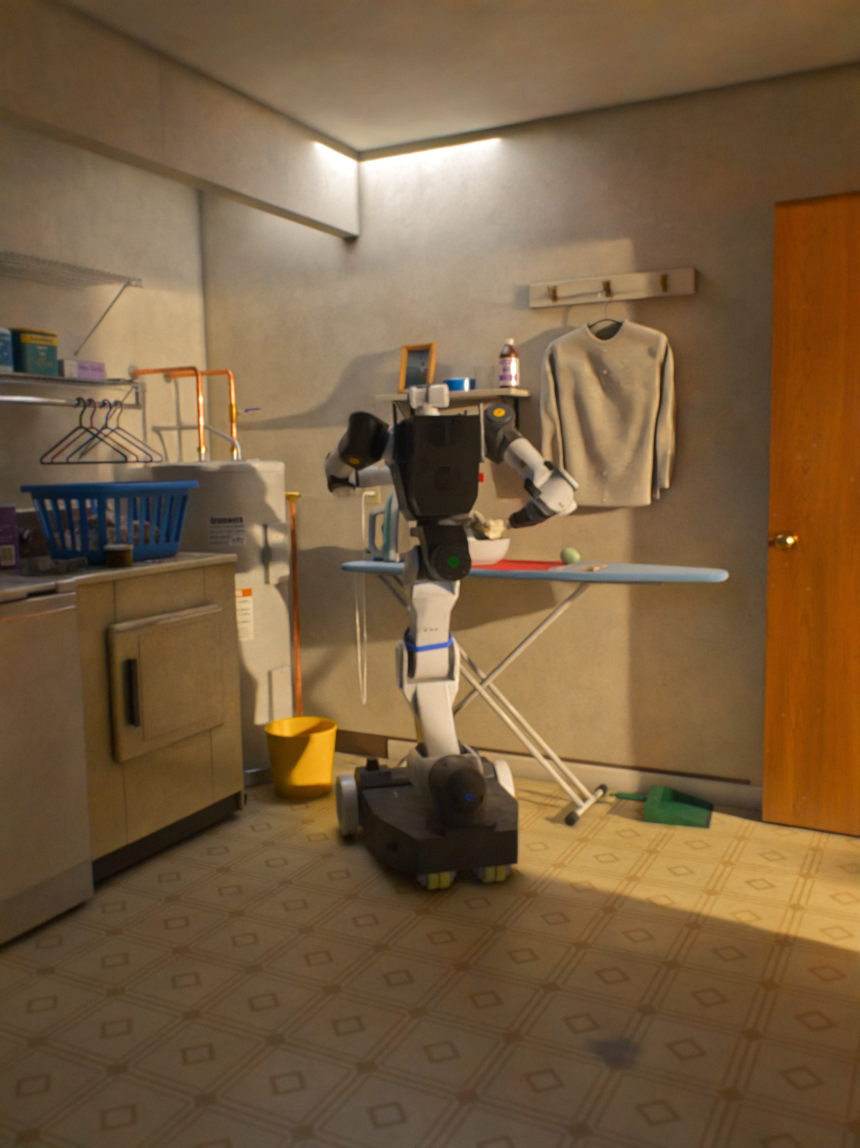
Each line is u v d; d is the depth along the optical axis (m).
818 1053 2.093
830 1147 1.809
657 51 3.043
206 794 3.367
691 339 3.475
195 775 3.314
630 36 2.931
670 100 3.422
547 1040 2.157
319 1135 1.865
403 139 3.834
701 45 3.004
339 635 4.266
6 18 2.507
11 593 2.546
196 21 2.782
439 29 2.861
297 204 3.630
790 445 3.228
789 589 3.276
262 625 3.913
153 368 3.990
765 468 3.410
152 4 2.675
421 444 2.912
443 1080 2.024
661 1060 2.079
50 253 3.654
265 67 3.113
